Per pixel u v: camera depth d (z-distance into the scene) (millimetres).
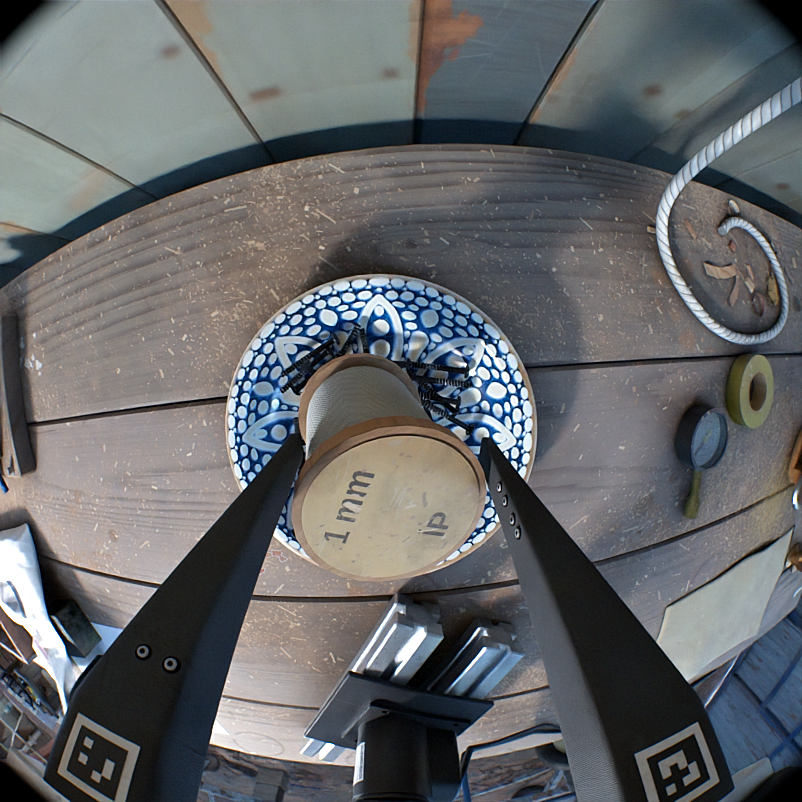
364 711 225
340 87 177
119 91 107
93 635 266
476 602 262
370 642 250
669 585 268
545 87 178
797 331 228
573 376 234
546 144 259
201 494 245
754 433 244
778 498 259
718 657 302
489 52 143
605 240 219
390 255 221
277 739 300
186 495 245
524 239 220
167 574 258
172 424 237
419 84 184
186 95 141
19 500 249
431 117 224
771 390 219
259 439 220
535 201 215
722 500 254
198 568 61
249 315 226
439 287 196
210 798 1087
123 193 229
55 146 117
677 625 277
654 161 251
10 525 256
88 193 199
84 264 214
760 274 220
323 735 237
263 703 287
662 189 211
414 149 209
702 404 239
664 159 241
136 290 220
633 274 223
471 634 253
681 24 65
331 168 211
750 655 1300
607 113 191
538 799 1136
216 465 241
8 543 228
